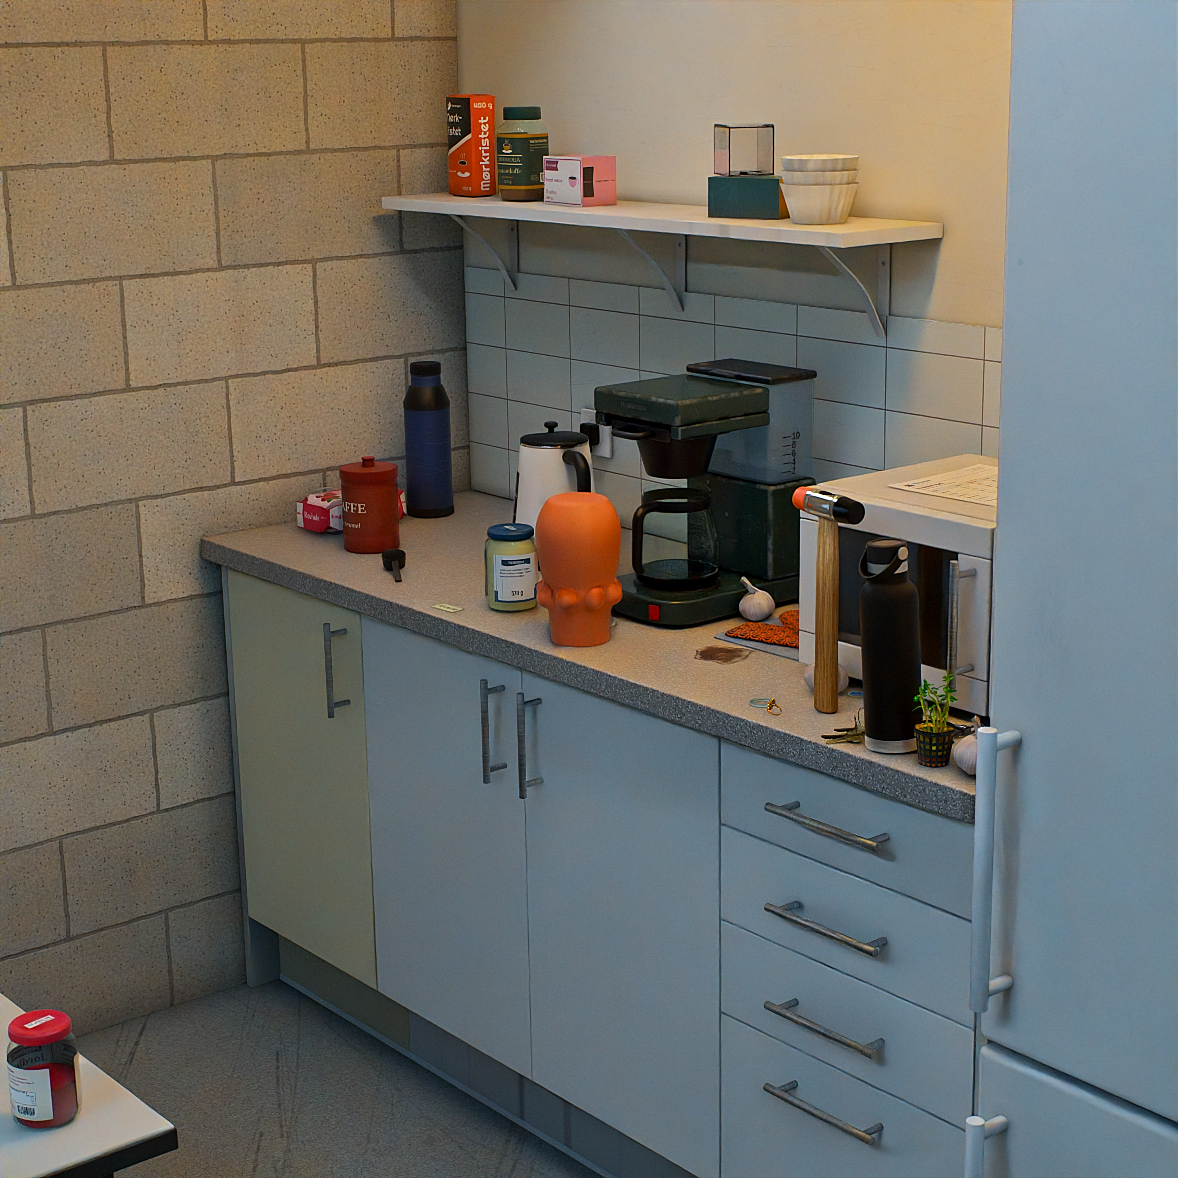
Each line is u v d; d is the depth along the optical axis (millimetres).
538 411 4102
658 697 2975
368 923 3785
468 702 3418
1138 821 2304
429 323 4193
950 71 3183
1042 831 2413
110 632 3872
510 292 4106
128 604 3885
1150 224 2161
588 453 3657
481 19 4040
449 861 3543
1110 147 2183
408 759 3587
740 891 2972
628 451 3912
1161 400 2187
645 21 3685
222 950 4155
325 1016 4051
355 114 3999
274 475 4032
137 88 3711
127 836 3973
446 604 3436
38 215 3638
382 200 4008
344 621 3671
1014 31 2252
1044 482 2324
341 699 3724
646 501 3310
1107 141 2184
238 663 3994
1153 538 2225
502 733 3358
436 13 4072
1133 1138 2386
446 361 4236
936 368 3297
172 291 3825
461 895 3532
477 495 4265
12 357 3656
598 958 3262
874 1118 2837
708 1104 3111
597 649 3173
